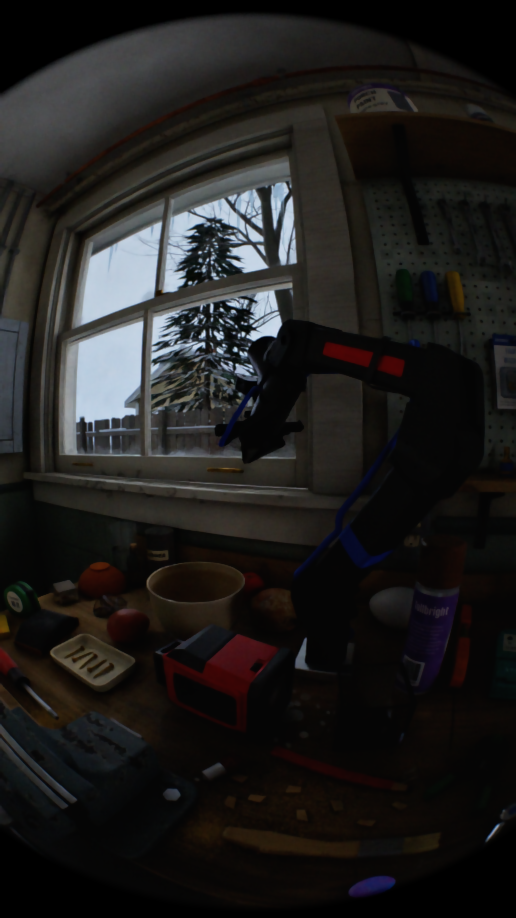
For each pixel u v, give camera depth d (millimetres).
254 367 518
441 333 533
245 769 240
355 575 360
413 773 201
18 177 726
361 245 595
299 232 722
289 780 222
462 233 480
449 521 569
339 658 403
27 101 300
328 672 389
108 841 105
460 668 323
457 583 317
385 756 237
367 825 144
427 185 488
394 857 90
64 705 297
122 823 135
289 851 121
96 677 367
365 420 632
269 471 761
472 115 289
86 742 190
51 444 1098
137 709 322
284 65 424
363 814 162
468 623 423
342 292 607
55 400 1094
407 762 220
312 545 677
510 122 302
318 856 115
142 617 488
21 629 407
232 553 752
